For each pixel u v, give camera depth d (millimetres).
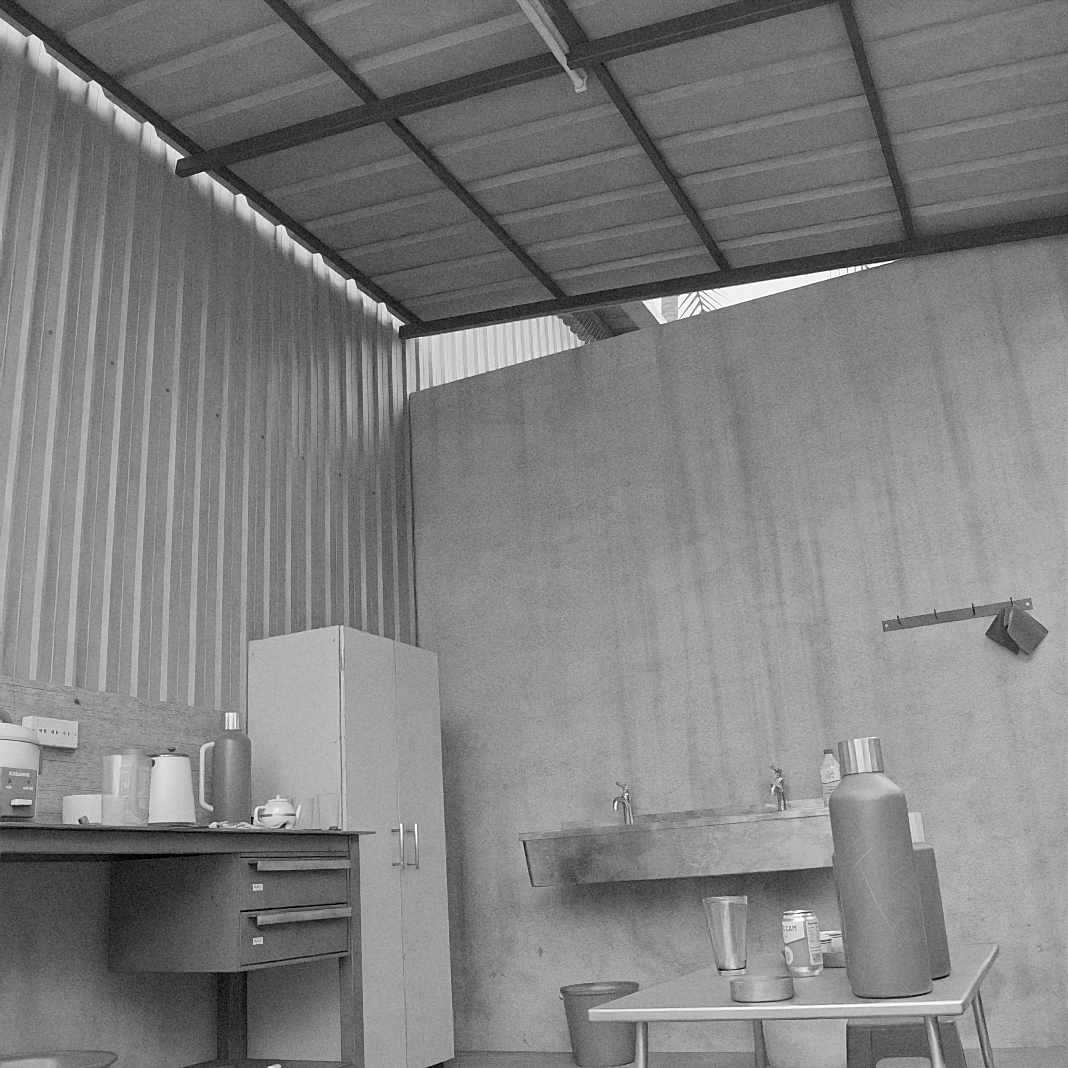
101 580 3250
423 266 4728
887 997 1574
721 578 4300
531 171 3968
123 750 3047
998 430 3969
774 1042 3479
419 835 3794
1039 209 3971
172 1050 3138
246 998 3460
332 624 4263
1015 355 4007
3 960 2698
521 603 4664
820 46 3198
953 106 3429
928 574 3955
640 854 3771
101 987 2956
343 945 3113
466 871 4468
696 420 4516
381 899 3516
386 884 3557
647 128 3646
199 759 3422
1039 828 3588
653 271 4613
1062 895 3507
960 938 3610
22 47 3314
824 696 4012
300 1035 3309
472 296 4925
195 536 3654
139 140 3737
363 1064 3080
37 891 2833
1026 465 3895
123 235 3606
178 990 3208
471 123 3668
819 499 4205
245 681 3732
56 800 2895
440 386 5139
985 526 3907
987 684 3774
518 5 3146
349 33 3253
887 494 4093
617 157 3828
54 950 2843
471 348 5953
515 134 3731
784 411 4356
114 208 3589
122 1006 3008
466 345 5863
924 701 3853
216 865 2811
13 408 3063
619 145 3799
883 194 3947
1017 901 3562
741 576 4266
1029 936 3520
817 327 4382
